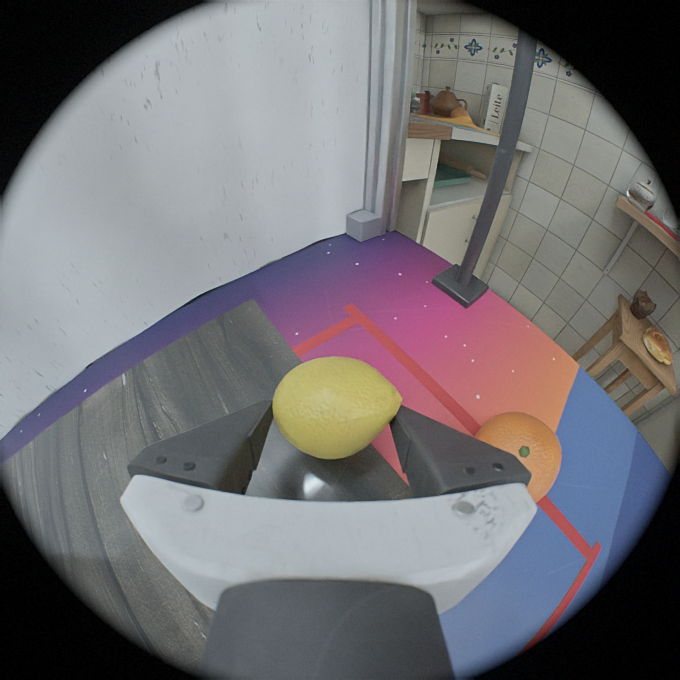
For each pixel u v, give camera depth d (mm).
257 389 227
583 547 113
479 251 259
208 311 294
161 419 204
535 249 850
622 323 450
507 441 130
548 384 223
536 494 110
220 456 80
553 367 236
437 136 404
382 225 380
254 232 305
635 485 130
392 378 236
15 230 101
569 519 134
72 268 170
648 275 441
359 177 341
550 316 916
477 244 253
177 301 294
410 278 326
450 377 235
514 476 67
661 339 348
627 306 498
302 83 195
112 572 107
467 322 279
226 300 305
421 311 289
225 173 226
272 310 292
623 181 387
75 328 207
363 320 280
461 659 77
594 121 353
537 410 206
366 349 257
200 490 56
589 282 685
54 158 96
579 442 178
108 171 145
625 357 454
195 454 78
